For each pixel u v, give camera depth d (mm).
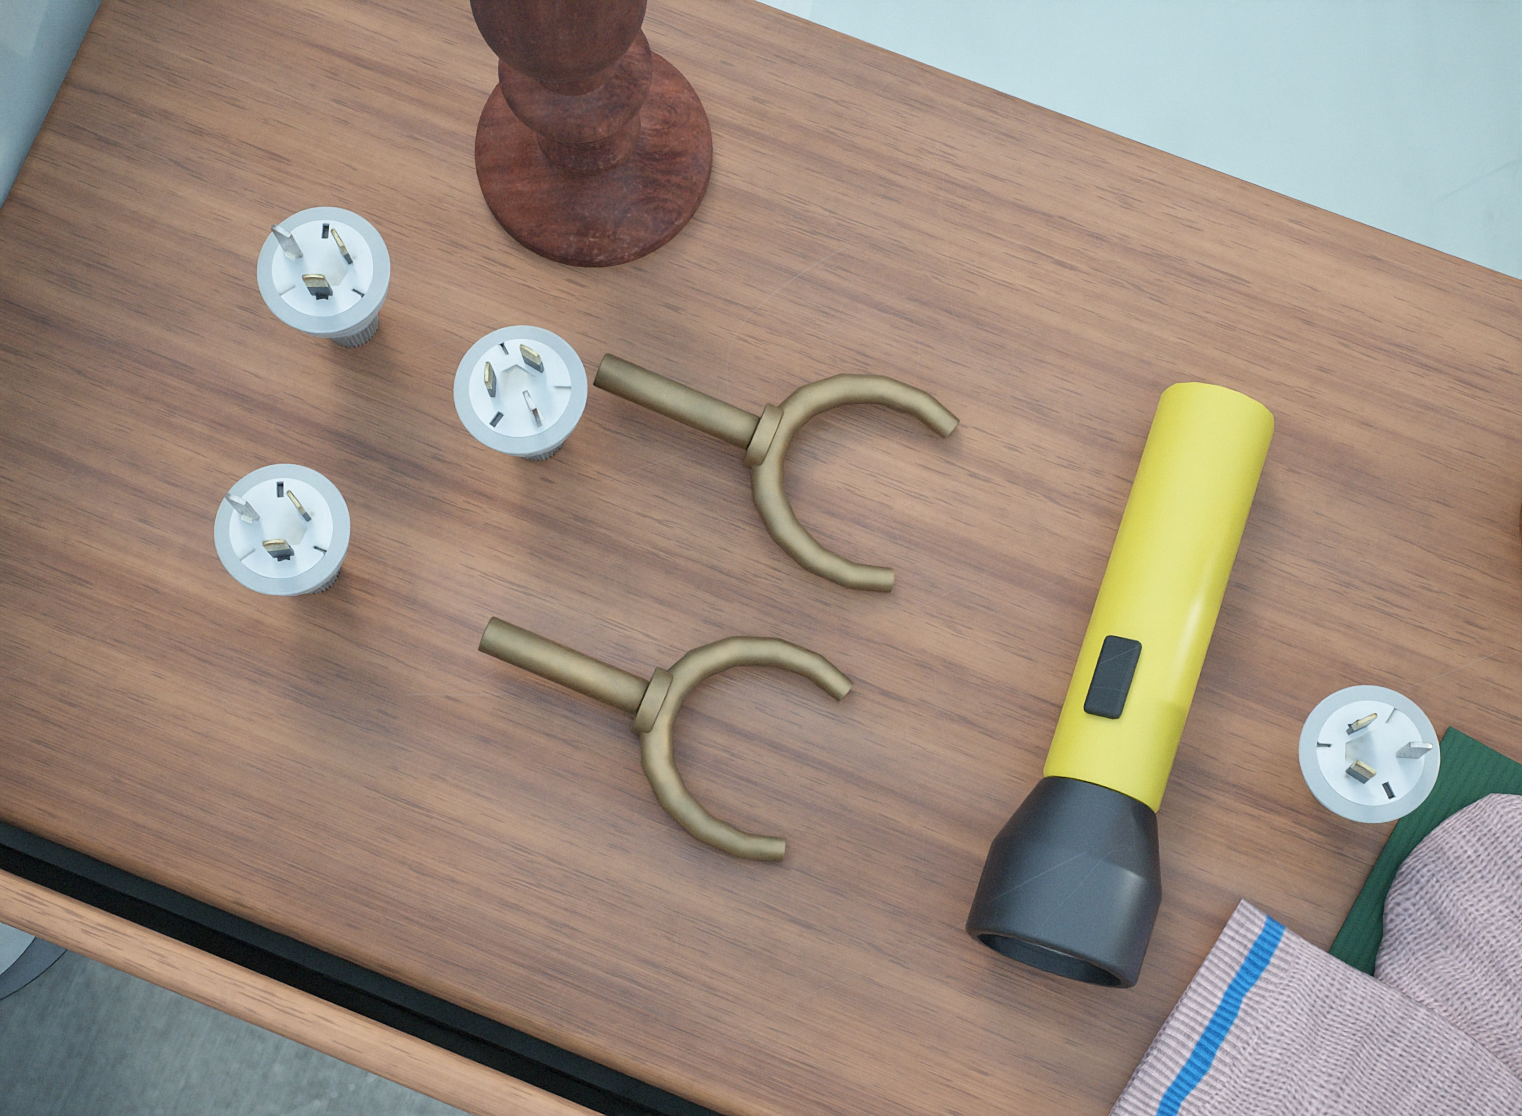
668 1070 847
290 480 833
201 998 707
